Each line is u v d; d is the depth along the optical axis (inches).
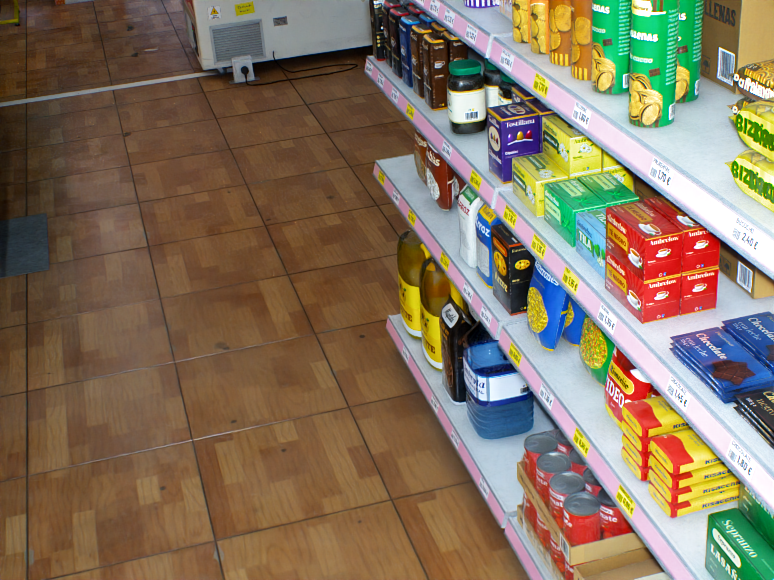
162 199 189.45
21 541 114.58
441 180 113.25
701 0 66.01
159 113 228.48
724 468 71.15
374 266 162.24
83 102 238.37
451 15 91.69
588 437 80.17
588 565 90.45
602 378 84.63
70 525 116.23
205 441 127.48
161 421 131.63
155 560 110.57
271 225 177.14
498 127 88.77
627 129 65.10
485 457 111.89
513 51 80.23
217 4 238.14
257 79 243.12
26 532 115.80
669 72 63.84
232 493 118.89
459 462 120.64
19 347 149.27
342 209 180.50
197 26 239.20
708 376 63.08
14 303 160.38
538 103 90.44
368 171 193.59
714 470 71.00
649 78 63.90
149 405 134.79
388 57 119.03
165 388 137.83
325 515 114.77
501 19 87.74
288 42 245.50
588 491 93.40
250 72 240.54
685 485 70.79
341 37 248.09
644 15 62.47
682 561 68.55
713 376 62.39
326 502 116.44
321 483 119.26
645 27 62.73
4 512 118.91
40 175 203.24
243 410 132.39
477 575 105.45
